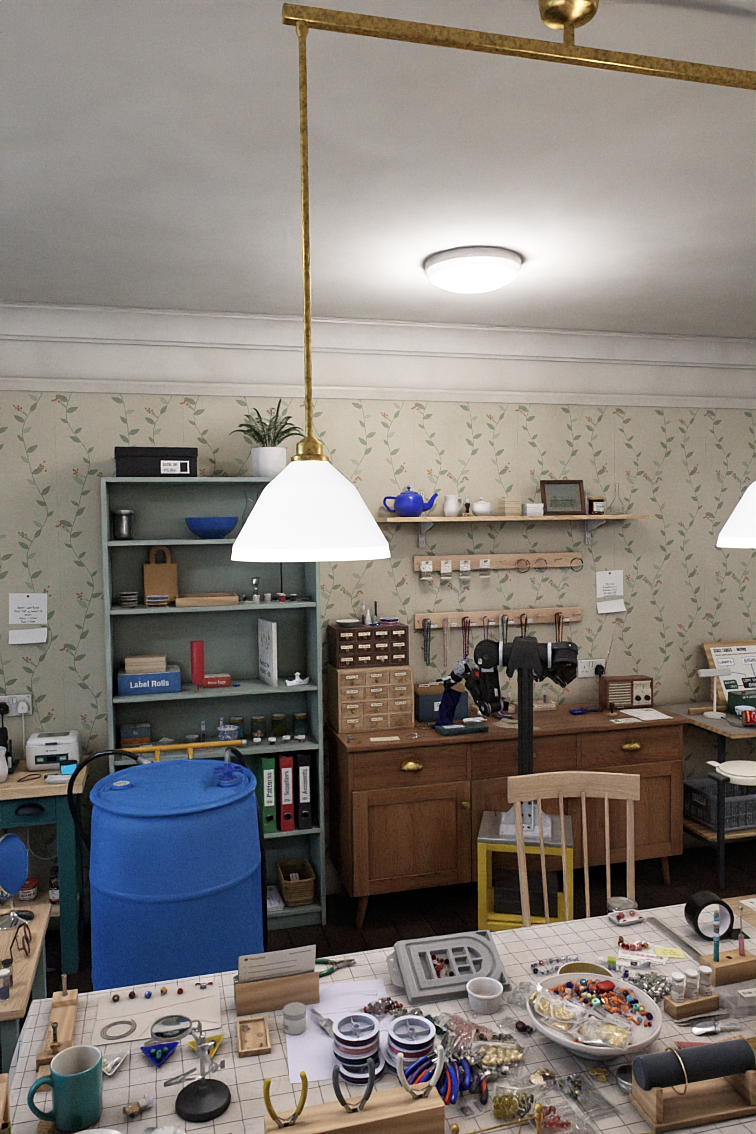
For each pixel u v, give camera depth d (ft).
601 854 12.304
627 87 5.675
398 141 6.436
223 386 11.915
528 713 11.040
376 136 6.347
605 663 13.768
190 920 7.901
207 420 11.945
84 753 11.731
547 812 12.070
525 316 12.040
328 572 12.502
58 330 11.320
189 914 7.896
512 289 10.618
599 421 13.531
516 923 10.774
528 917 8.458
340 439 12.453
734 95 5.802
